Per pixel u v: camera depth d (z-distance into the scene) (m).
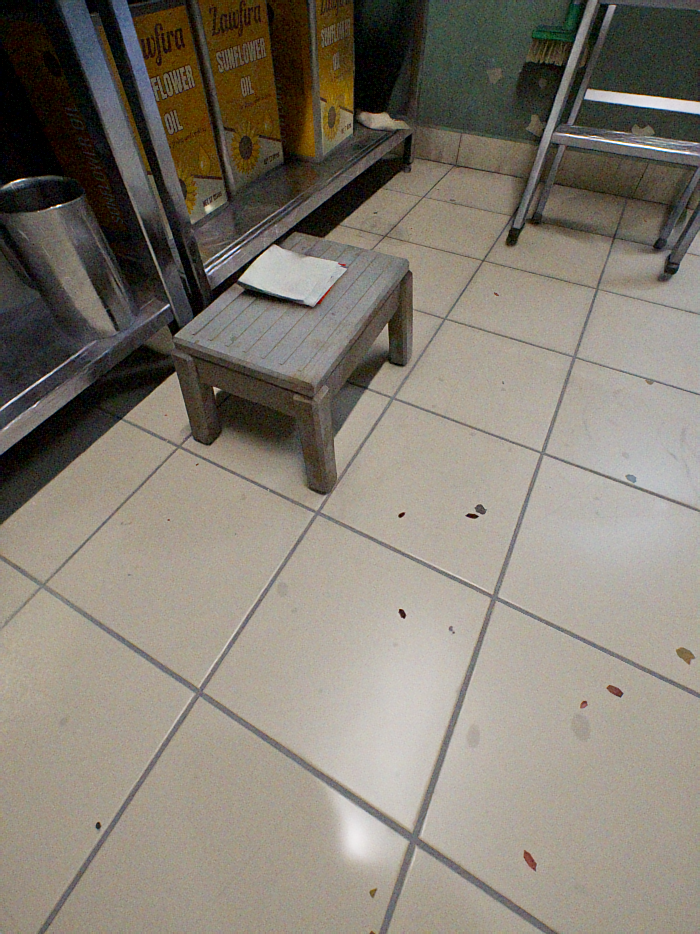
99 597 0.623
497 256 1.187
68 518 0.702
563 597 0.618
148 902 0.436
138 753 0.511
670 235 1.250
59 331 0.725
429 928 0.423
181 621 0.602
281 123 1.143
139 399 0.865
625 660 0.569
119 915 0.430
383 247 1.221
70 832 0.468
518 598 0.618
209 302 0.882
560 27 1.179
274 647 0.581
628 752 0.508
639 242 1.227
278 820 0.473
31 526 0.694
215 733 0.522
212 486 0.738
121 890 0.441
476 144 1.494
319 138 1.137
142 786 0.492
